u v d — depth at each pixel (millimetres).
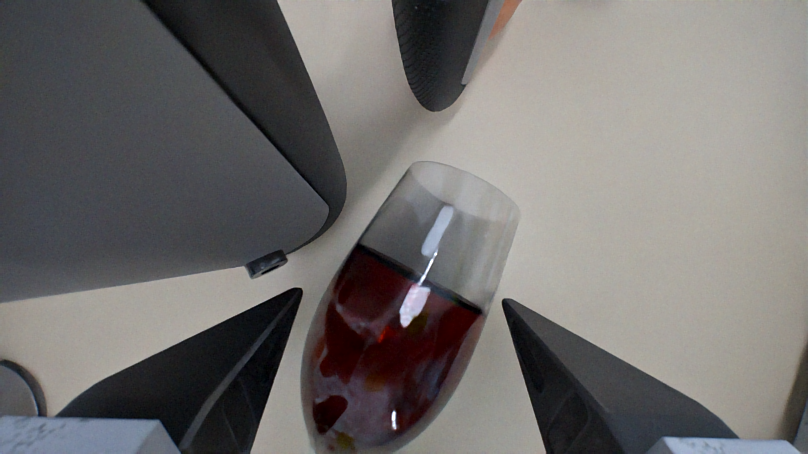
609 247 158
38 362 149
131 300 153
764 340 153
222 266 78
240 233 59
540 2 175
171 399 52
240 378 62
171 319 152
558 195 161
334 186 97
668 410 58
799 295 156
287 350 150
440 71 95
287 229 80
